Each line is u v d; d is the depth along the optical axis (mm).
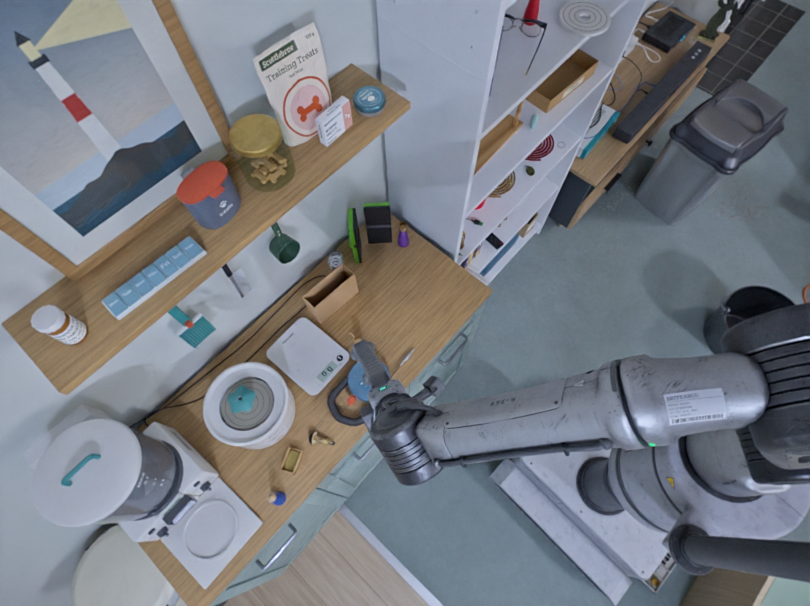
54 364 736
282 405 1138
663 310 2254
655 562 1611
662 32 2324
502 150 1398
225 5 722
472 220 1643
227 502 1143
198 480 1085
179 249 799
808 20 3088
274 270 1286
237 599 1774
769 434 403
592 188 2215
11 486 1025
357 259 1402
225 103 831
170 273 780
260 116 813
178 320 1025
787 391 393
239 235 832
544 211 2271
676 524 986
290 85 824
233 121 868
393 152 1290
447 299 1376
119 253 817
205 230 837
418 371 1288
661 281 2318
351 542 1850
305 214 1233
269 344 1320
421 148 1184
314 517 1547
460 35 850
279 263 1284
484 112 962
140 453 896
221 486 1158
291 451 1189
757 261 2363
